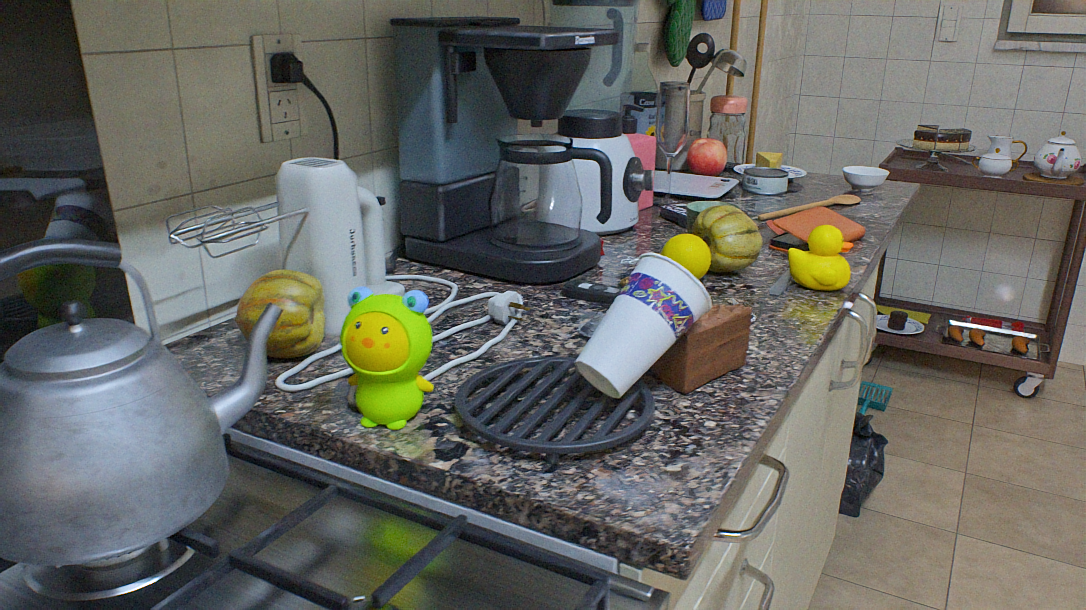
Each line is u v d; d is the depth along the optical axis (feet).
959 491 7.572
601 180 3.695
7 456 1.752
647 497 2.112
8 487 1.744
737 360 2.822
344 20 3.517
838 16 10.383
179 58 2.861
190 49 2.893
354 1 3.549
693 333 2.587
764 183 5.331
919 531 6.993
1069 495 7.537
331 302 3.011
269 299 2.721
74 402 1.772
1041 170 8.950
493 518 2.187
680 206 4.770
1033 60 9.555
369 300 2.361
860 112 10.590
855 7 10.263
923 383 9.690
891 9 10.084
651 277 2.461
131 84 2.724
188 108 2.928
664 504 2.084
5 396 1.777
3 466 1.751
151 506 1.843
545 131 5.213
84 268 2.694
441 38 3.457
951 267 10.621
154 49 2.773
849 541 6.850
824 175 5.974
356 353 2.319
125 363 1.868
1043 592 6.295
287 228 2.966
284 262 3.028
